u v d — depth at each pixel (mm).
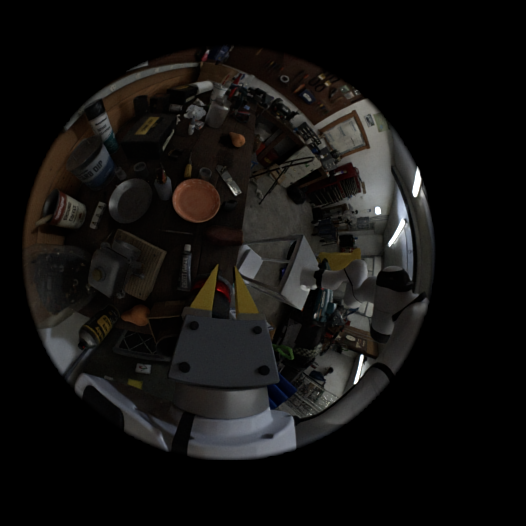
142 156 224
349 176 1042
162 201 286
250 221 1566
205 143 331
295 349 1300
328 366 2046
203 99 291
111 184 200
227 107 230
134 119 166
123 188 211
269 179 1770
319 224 2238
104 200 196
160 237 289
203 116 312
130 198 232
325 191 1644
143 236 267
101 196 188
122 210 224
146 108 138
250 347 51
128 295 243
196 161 323
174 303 284
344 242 3884
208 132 332
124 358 254
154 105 160
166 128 191
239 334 59
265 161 1584
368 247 2821
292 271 540
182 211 307
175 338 259
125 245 176
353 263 315
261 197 1628
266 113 659
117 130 142
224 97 180
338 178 1286
